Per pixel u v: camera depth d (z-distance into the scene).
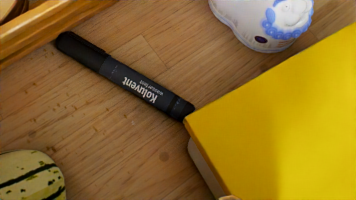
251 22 0.450
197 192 0.415
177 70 0.464
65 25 0.465
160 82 0.457
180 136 0.435
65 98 0.442
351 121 0.381
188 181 0.418
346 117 0.382
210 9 0.496
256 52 0.479
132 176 0.417
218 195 0.395
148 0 0.495
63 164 0.416
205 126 0.369
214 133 0.368
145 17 0.486
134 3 0.492
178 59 0.469
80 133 0.429
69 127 0.431
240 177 0.354
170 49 0.473
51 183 0.356
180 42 0.477
